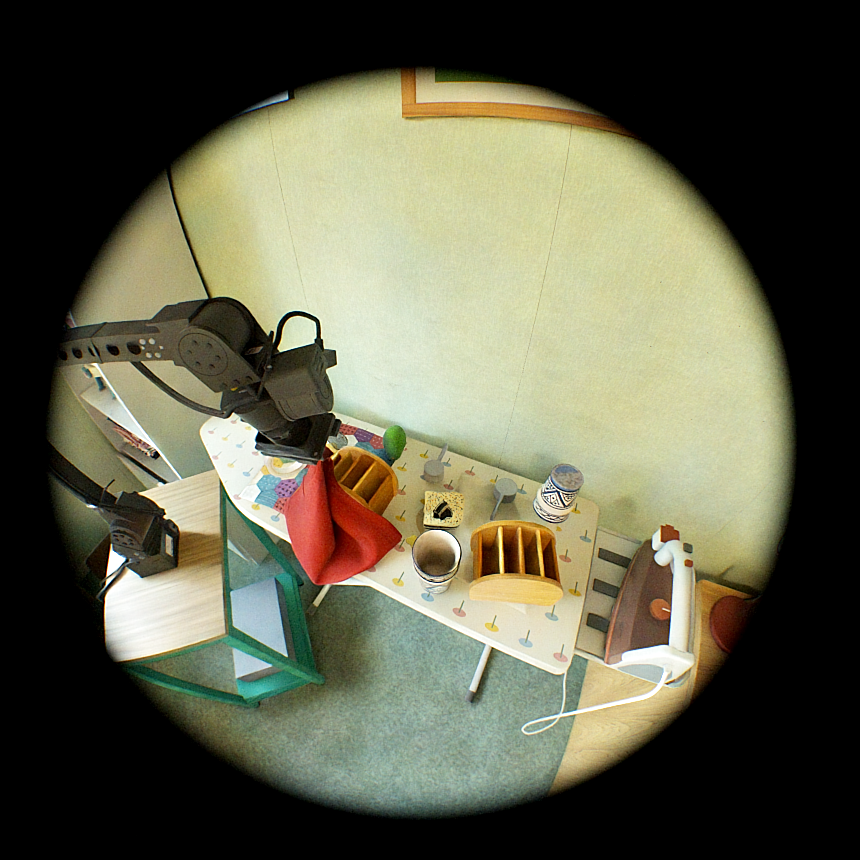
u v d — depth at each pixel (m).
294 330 0.852
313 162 0.526
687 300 0.424
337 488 0.587
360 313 0.717
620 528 0.795
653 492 0.676
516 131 0.382
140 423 0.823
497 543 0.540
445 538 0.532
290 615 1.203
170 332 0.293
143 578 0.636
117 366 0.722
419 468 0.760
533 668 1.188
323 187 0.553
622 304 0.474
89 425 1.303
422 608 0.556
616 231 0.413
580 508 0.679
